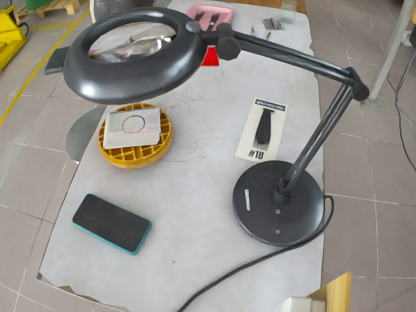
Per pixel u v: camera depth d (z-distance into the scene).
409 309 1.090
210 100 0.769
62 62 0.273
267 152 0.679
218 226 0.585
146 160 0.630
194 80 0.812
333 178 1.506
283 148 0.687
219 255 0.553
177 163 0.664
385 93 1.899
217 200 0.616
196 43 0.266
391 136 1.673
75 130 1.057
